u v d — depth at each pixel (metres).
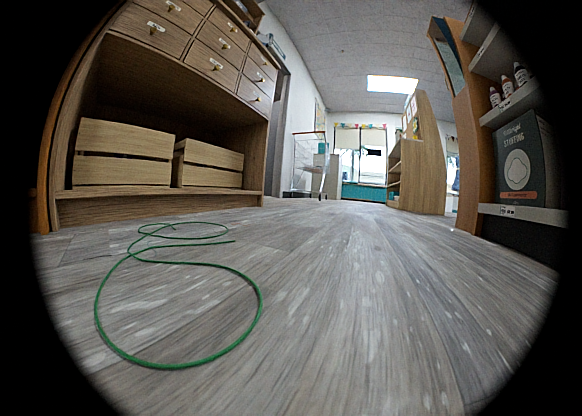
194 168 0.526
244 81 0.555
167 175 0.419
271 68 0.708
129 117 0.402
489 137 0.279
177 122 0.692
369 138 4.044
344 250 0.258
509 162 0.183
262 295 0.125
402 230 0.445
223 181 0.687
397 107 3.246
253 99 0.644
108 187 0.223
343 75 2.546
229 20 0.327
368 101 3.366
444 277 0.138
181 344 0.054
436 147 1.365
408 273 0.165
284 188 2.238
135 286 0.082
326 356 0.065
